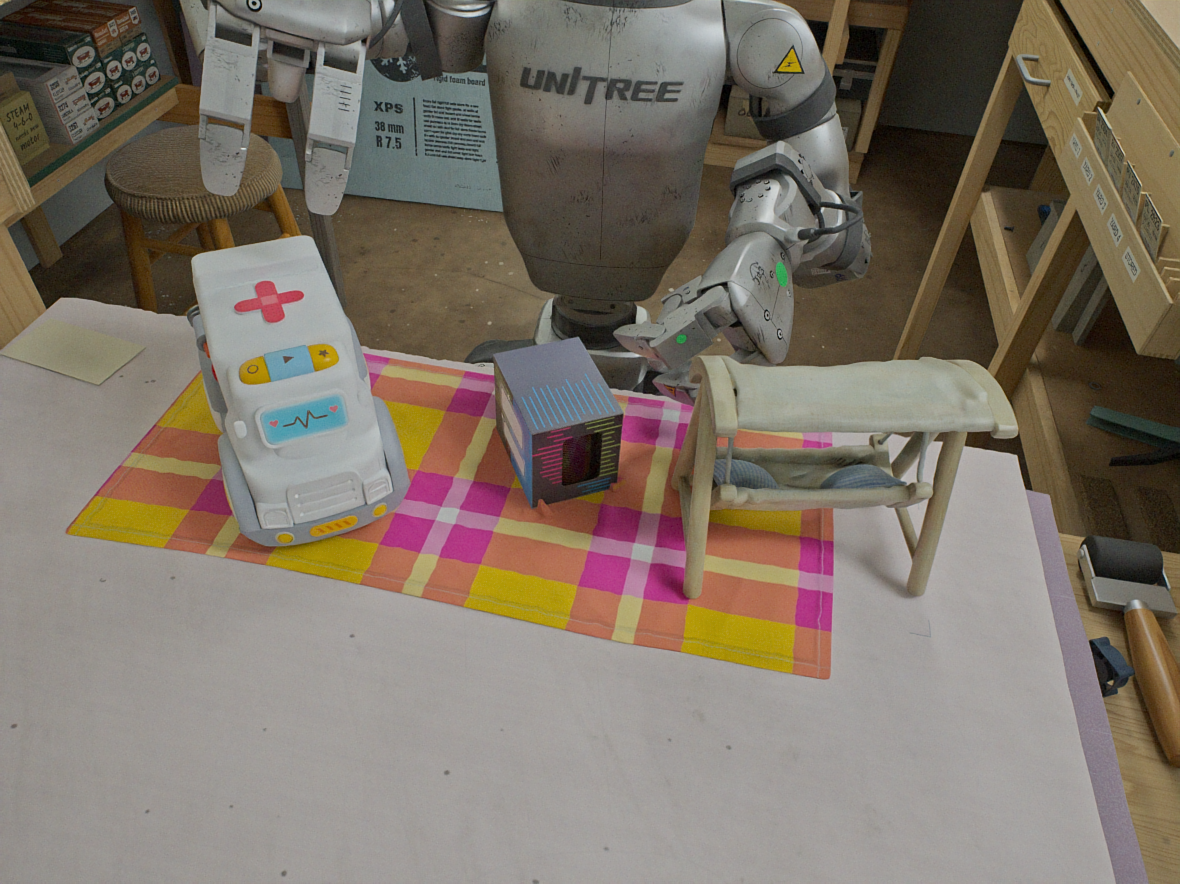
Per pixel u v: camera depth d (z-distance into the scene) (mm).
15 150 1587
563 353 625
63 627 532
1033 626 564
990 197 1694
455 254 2462
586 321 928
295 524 554
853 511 630
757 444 675
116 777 467
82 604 544
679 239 836
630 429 680
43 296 2230
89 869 433
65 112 1652
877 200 2805
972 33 2932
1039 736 508
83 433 652
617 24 703
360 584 563
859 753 495
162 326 750
